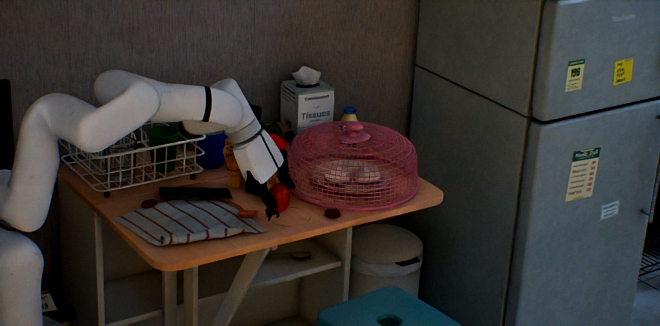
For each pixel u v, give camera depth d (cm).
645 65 325.1
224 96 246.9
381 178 297.5
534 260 328.5
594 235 339.7
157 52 305.7
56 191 303.7
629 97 326.2
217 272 326.4
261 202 283.3
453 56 336.1
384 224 358.2
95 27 293.3
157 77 308.4
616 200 339.5
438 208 355.6
